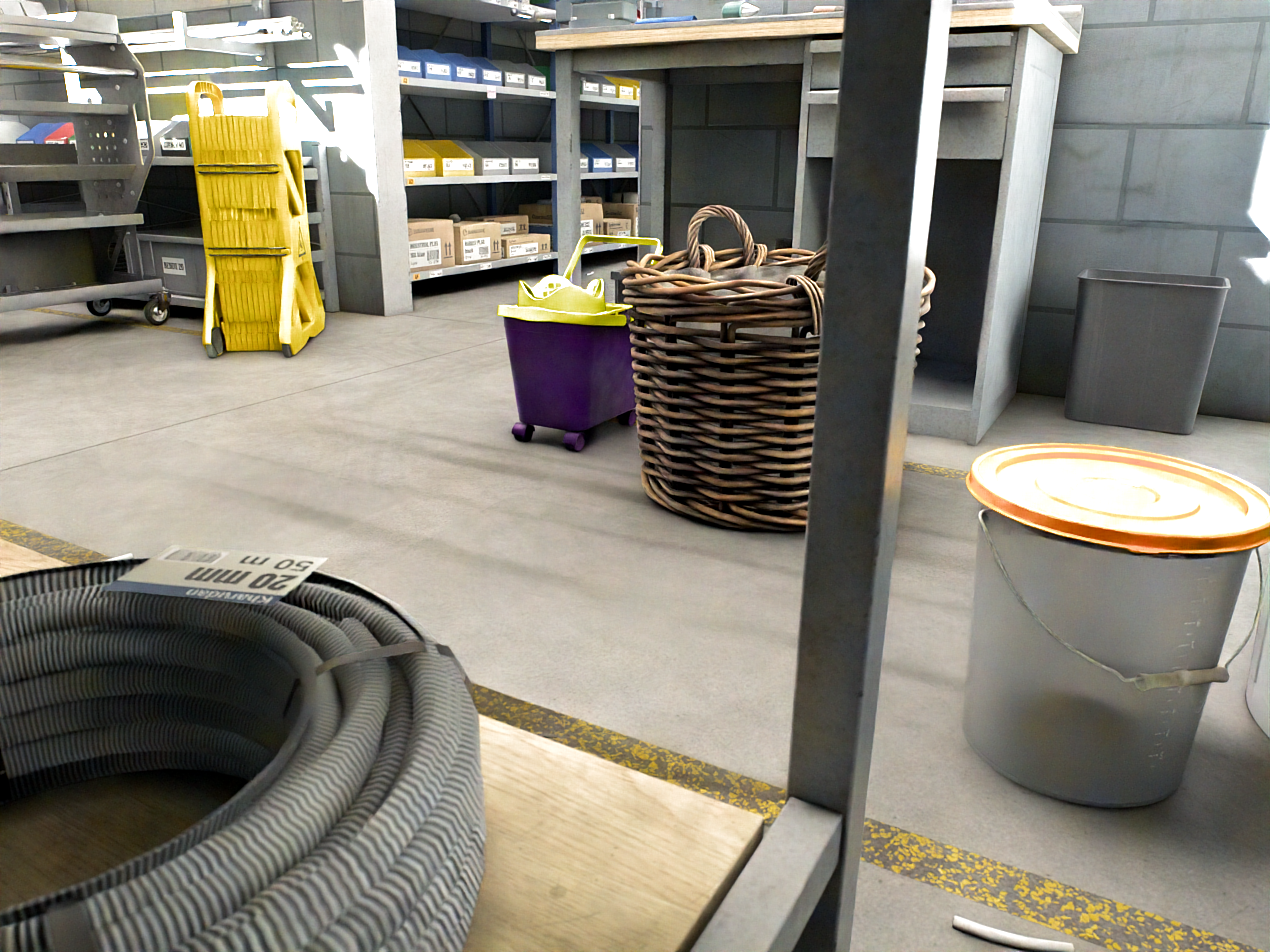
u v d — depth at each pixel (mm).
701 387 1531
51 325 3404
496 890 542
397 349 3026
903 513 1676
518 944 505
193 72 3788
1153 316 2117
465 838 467
